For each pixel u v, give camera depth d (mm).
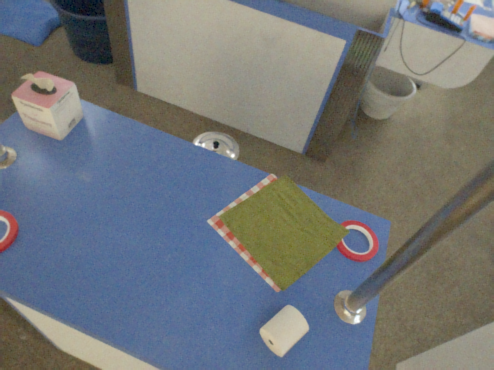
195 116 2479
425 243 592
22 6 2824
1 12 2753
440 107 2925
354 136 2586
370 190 2316
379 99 2557
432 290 1968
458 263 2091
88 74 2571
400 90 2707
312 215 1021
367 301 798
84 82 2519
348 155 2468
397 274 682
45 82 971
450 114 2890
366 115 2738
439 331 1840
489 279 2058
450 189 2419
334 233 984
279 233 972
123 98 2482
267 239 957
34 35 2663
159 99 2526
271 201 1029
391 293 1924
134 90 2543
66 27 2437
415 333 1816
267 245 946
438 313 1896
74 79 2522
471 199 496
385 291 1926
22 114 1012
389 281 708
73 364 1532
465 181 2481
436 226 561
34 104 960
